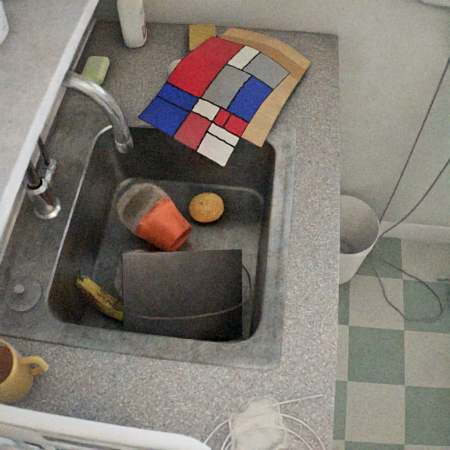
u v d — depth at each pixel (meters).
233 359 0.841
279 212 0.981
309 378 0.828
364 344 1.793
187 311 0.999
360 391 1.711
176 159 1.165
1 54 0.576
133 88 1.151
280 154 1.049
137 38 1.193
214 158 1.086
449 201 1.771
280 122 1.095
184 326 0.999
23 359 0.760
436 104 1.397
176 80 1.120
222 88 1.087
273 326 0.870
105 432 0.549
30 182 0.898
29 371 0.806
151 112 1.105
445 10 1.133
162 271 0.980
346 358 1.769
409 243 1.990
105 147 1.121
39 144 0.916
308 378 0.828
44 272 0.923
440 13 1.143
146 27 1.260
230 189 1.218
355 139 1.570
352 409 1.681
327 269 0.924
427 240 1.992
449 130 1.476
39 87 0.545
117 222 1.176
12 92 0.542
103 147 1.115
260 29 1.250
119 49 1.220
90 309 1.072
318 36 1.237
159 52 1.210
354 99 1.429
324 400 0.810
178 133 1.085
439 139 1.515
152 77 1.167
